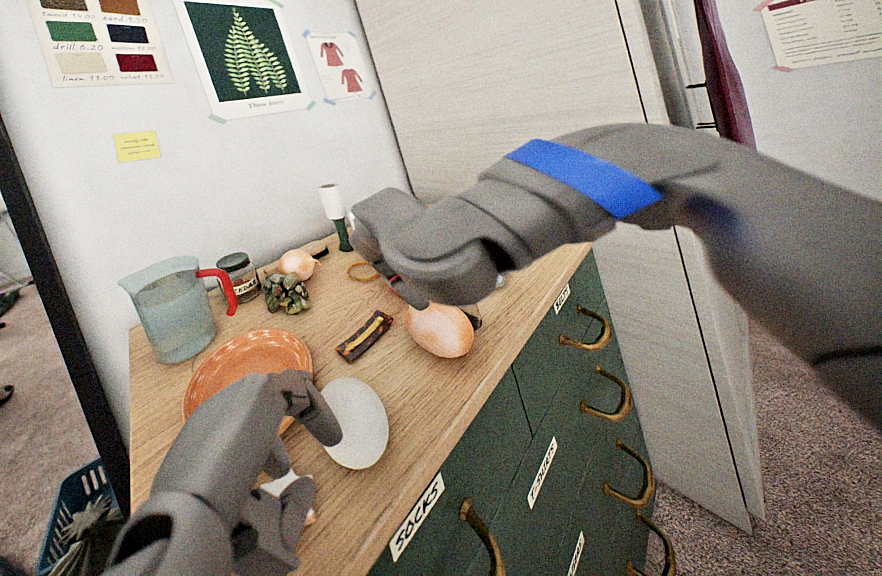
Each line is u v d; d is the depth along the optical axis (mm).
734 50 963
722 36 549
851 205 101
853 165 858
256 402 193
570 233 148
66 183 508
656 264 554
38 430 441
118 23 584
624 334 626
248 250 669
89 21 557
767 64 923
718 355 524
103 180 538
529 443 357
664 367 588
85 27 551
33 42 509
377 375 335
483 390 301
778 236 102
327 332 417
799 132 912
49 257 466
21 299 449
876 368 77
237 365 378
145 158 578
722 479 565
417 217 176
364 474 244
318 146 817
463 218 157
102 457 469
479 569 280
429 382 315
